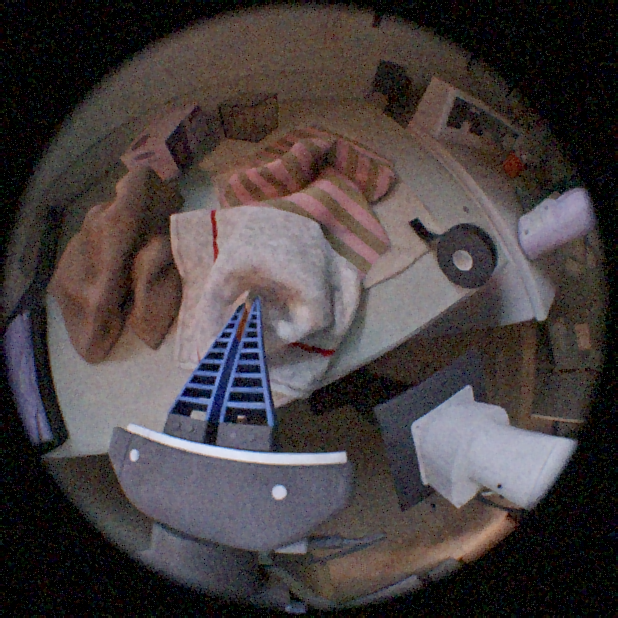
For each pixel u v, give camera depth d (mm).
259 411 90
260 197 237
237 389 95
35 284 148
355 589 533
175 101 210
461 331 552
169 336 191
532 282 260
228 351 117
